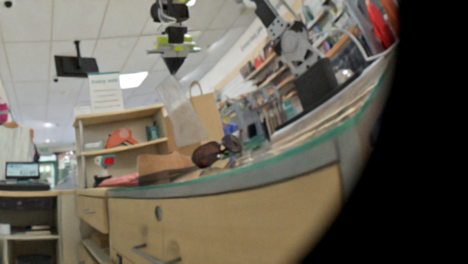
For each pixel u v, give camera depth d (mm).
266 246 70
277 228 72
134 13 2856
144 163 492
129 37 3246
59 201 1210
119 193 542
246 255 86
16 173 1602
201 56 3891
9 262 988
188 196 256
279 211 81
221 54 3938
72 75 2993
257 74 2874
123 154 1303
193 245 181
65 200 1156
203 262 142
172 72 683
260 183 123
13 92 4530
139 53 3597
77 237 985
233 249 109
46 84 4275
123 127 1420
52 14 2829
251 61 3103
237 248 105
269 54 2487
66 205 1134
